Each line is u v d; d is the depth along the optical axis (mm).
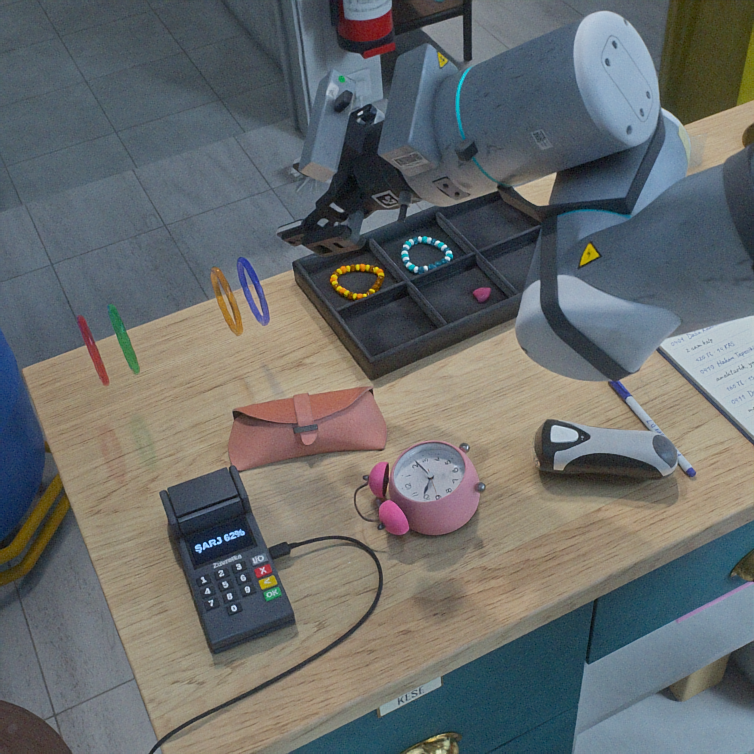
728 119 1475
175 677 941
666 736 1703
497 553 1010
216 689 931
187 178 2991
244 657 950
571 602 984
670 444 1036
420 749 1056
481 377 1168
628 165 802
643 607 1098
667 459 1026
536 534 1022
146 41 3537
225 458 1110
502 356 1188
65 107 3285
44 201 2957
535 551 1009
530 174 816
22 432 2017
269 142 3089
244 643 960
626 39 764
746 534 1099
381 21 2724
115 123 3207
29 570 2041
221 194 2930
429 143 821
